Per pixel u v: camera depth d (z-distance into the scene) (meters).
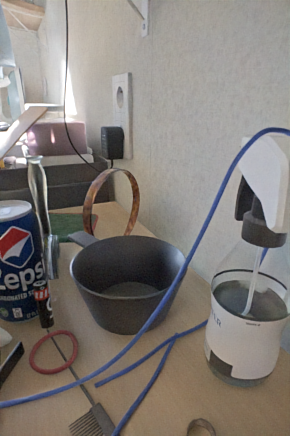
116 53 0.534
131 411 0.203
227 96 0.293
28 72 1.472
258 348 0.205
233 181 0.306
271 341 0.205
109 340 0.271
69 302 0.322
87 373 0.237
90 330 0.283
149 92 0.443
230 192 0.313
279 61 0.231
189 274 0.377
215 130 0.319
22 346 0.248
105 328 0.278
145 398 0.217
